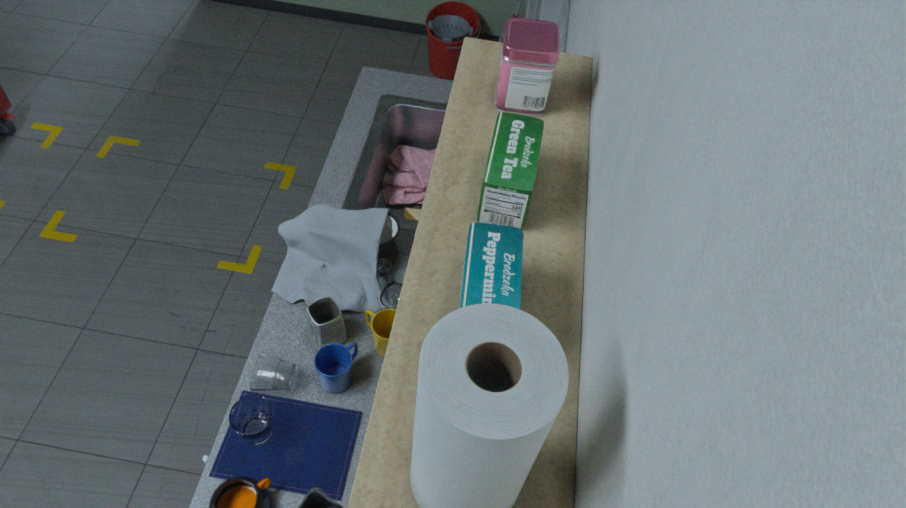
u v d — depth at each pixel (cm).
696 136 46.9
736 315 34.7
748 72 39.0
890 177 23.5
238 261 279.1
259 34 376.0
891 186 23.3
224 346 254.3
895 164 23.3
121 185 299.8
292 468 137.1
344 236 161.5
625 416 52.8
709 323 38.3
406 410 70.5
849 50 27.8
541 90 97.4
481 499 55.7
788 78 33.3
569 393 73.2
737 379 33.2
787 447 27.3
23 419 231.2
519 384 47.9
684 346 41.8
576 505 64.9
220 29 376.1
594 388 66.0
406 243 175.9
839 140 27.4
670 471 40.5
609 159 79.6
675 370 42.7
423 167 209.9
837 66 28.6
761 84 36.7
